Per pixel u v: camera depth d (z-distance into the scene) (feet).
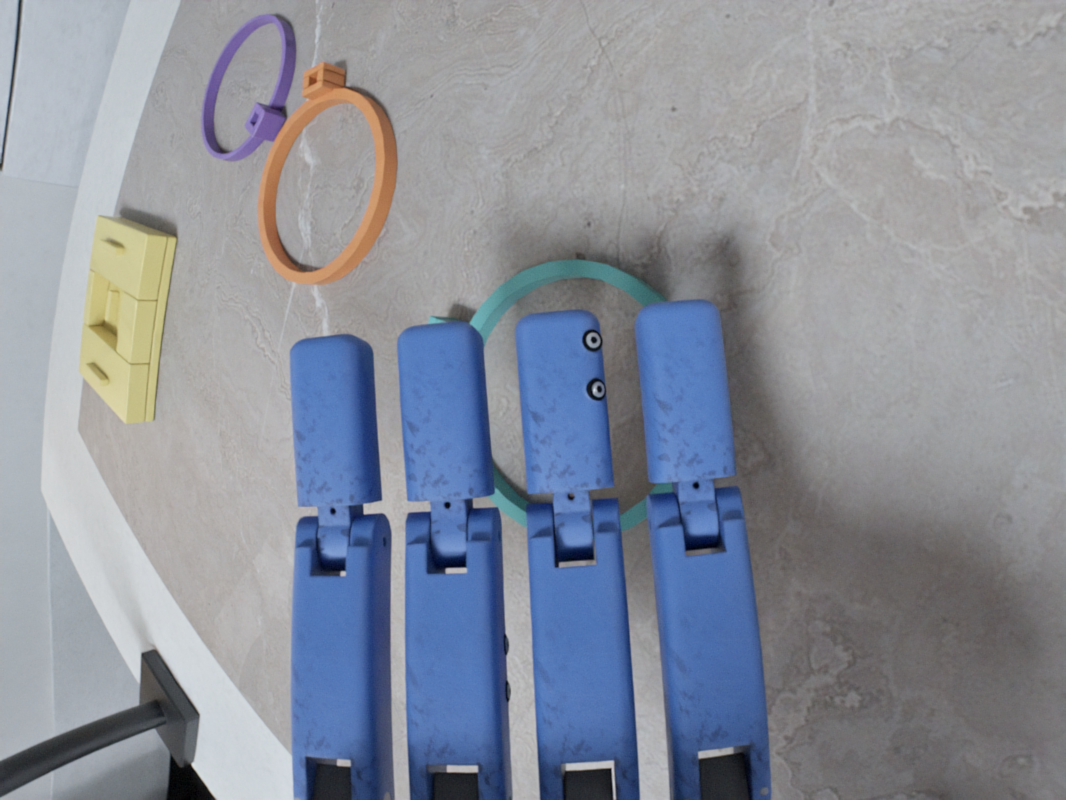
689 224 0.480
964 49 0.351
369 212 0.636
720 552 0.298
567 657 0.284
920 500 0.396
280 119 0.737
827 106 0.413
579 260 0.511
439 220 0.613
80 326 1.217
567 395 0.319
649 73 0.488
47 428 1.430
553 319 0.323
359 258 0.667
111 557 1.185
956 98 0.359
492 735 0.273
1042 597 0.343
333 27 0.696
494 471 0.585
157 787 5.950
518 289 0.543
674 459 0.312
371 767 0.271
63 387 1.314
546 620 0.293
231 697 0.925
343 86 0.679
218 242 0.839
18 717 4.001
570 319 0.322
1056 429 0.339
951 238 0.374
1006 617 0.357
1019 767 0.349
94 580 1.284
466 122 0.590
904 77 0.378
